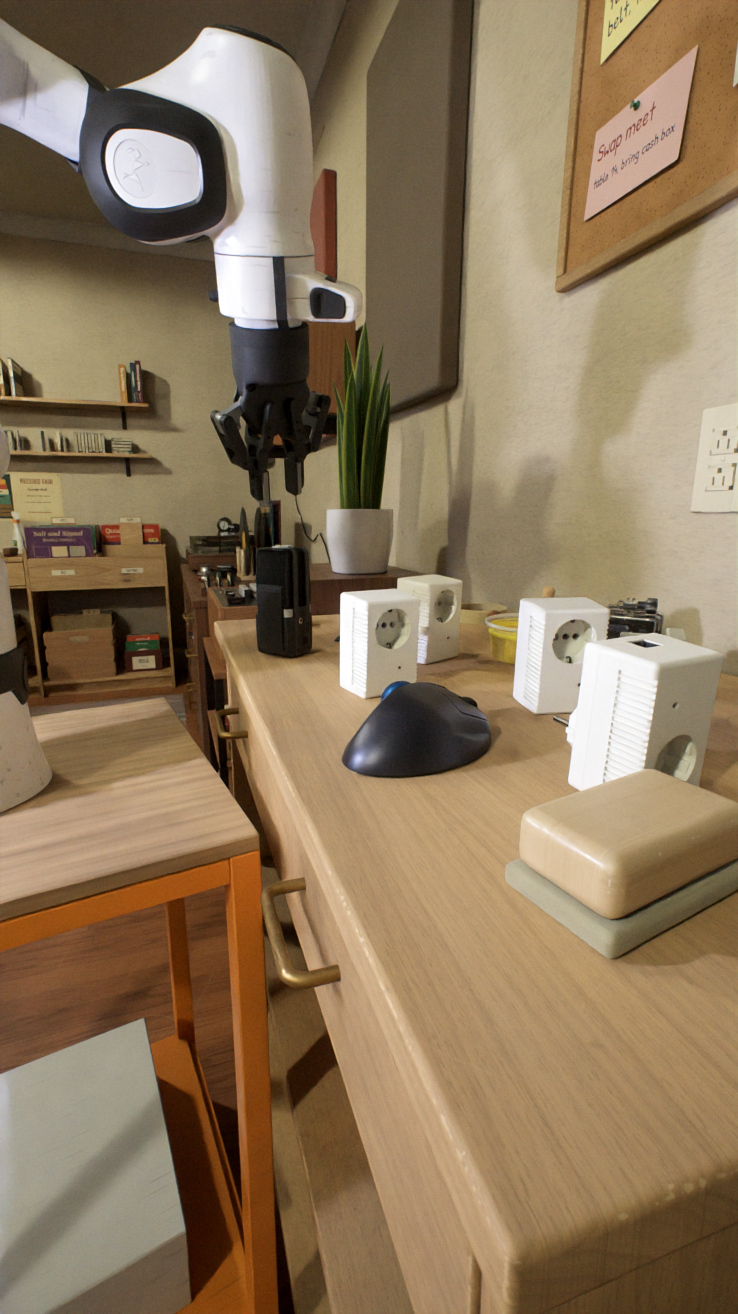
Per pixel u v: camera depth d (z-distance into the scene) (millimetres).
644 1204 157
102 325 3256
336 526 1241
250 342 532
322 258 1930
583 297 853
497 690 592
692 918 262
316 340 1671
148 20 1837
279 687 602
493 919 261
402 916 263
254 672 657
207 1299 657
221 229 483
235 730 870
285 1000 734
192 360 3429
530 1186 159
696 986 225
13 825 518
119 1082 788
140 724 763
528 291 974
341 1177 542
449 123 1104
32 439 3267
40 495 3334
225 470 3614
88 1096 770
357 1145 568
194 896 1555
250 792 1005
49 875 447
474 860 305
